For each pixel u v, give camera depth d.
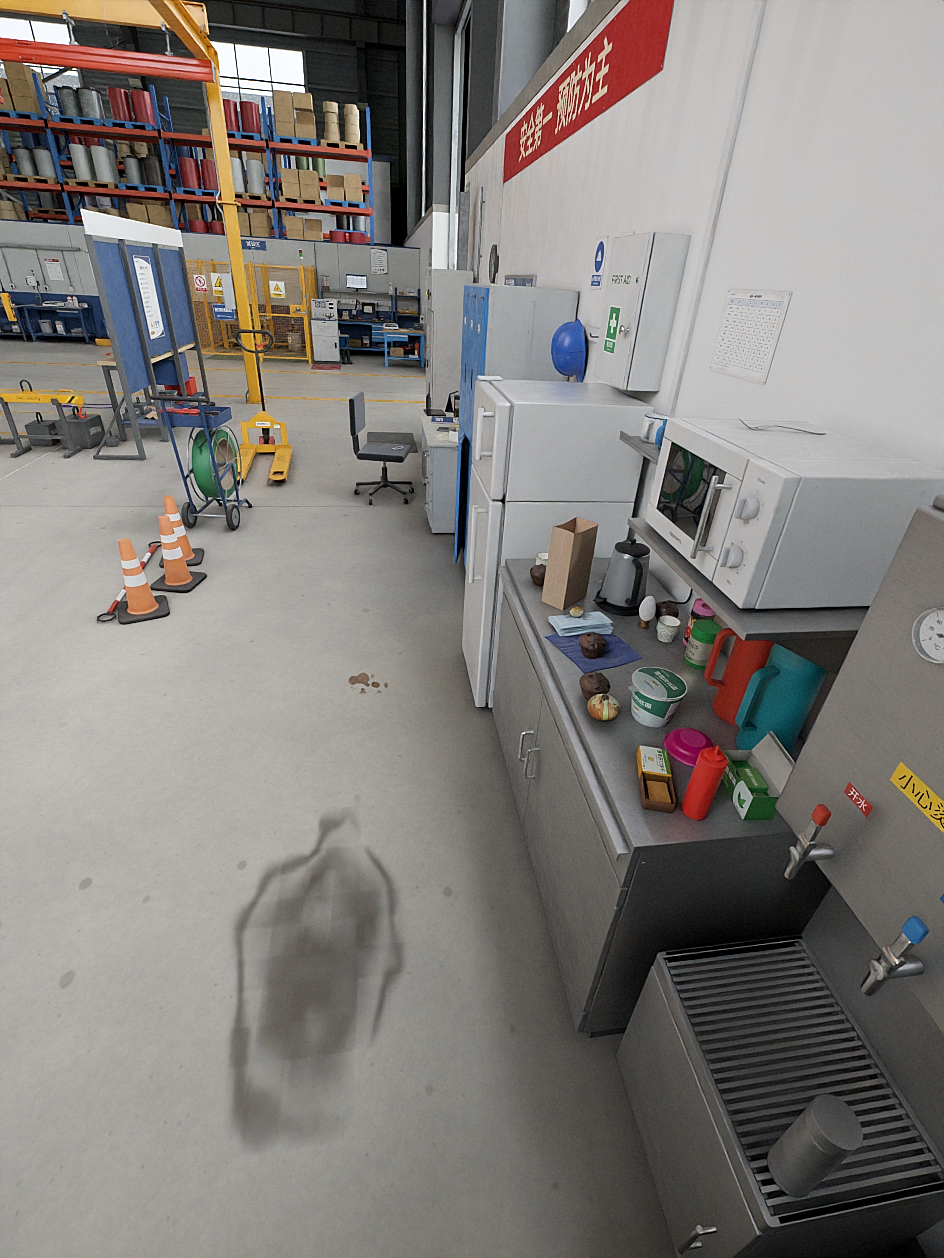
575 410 2.094
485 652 2.607
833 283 1.337
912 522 0.752
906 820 0.774
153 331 6.459
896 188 1.167
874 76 1.209
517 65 4.913
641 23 2.236
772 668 1.263
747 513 1.013
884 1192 0.969
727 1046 1.121
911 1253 1.202
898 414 1.179
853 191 1.273
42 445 6.253
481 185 5.739
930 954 0.744
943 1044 0.982
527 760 1.890
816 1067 1.124
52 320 13.835
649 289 2.004
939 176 1.077
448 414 5.228
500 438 2.108
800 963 1.268
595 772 1.358
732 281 1.719
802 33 1.408
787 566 1.039
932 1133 1.007
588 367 2.934
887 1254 1.223
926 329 1.113
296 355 13.918
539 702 1.854
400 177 26.081
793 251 1.463
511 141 4.414
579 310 3.041
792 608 1.122
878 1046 1.117
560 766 1.643
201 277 11.715
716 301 1.804
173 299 7.141
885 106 1.186
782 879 1.300
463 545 4.322
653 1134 1.308
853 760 0.860
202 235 13.400
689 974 1.265
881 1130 1.019
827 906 1.240
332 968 1.738
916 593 0.749
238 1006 1.634
